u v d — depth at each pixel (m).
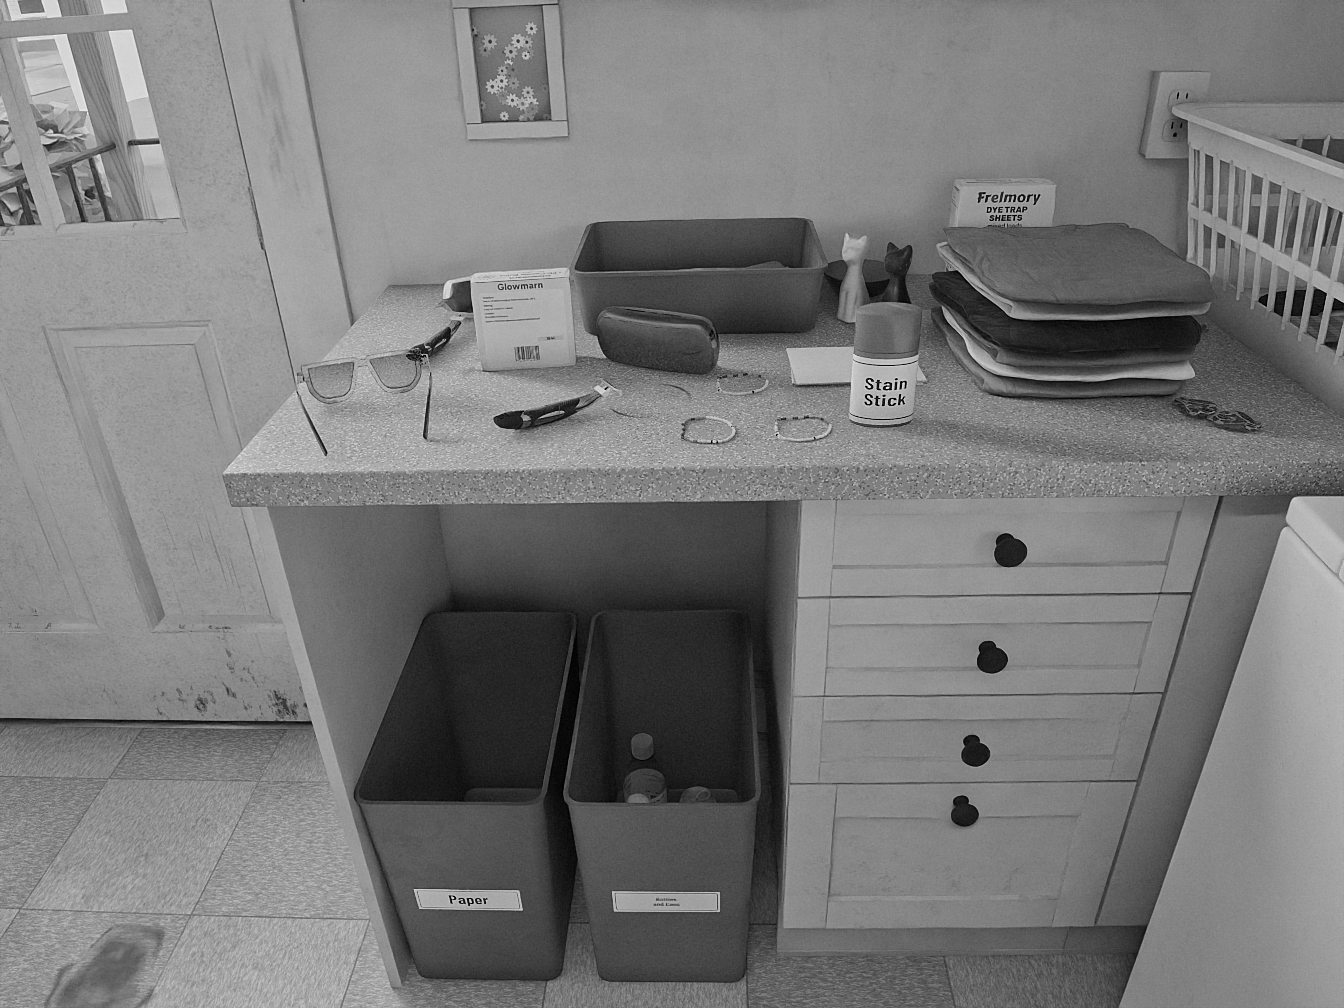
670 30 1.343
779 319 1.279
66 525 1.782
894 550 1.080
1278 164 1.084
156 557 1.815
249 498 1.015
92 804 1.834
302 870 1.694
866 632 1.137
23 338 1.598
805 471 0.980
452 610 1.828
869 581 1.092
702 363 1.166
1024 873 1.337
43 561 1.828
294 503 1.016
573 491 0.999
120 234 1.510
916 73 1.360
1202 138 1.245
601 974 1.489
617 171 1.441
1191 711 1.174
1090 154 1.407
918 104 1.381
